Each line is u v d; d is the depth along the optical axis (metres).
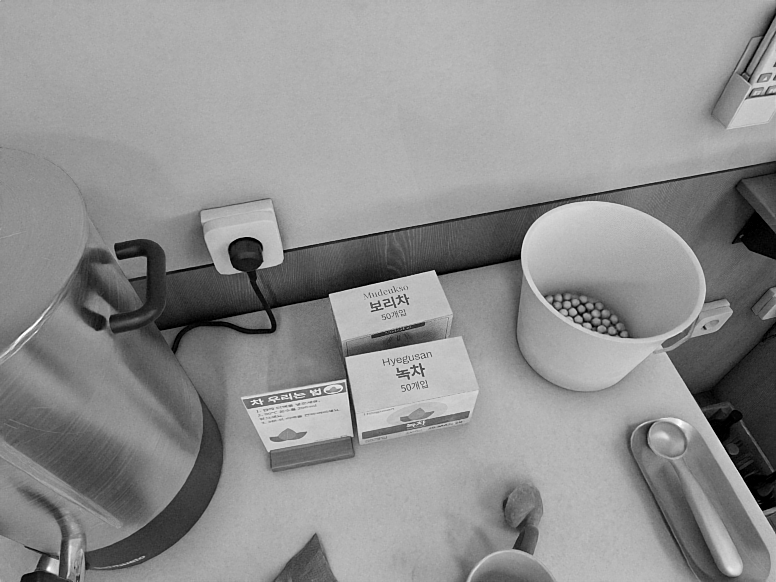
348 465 0.665
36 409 0.347
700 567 0.594
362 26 0.515
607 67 0.622
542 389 0.726
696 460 0.664
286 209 0.674
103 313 0.383
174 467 0.528
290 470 0.661
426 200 0.722
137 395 0.440
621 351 0.601
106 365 0.393
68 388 0.363
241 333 0.777
